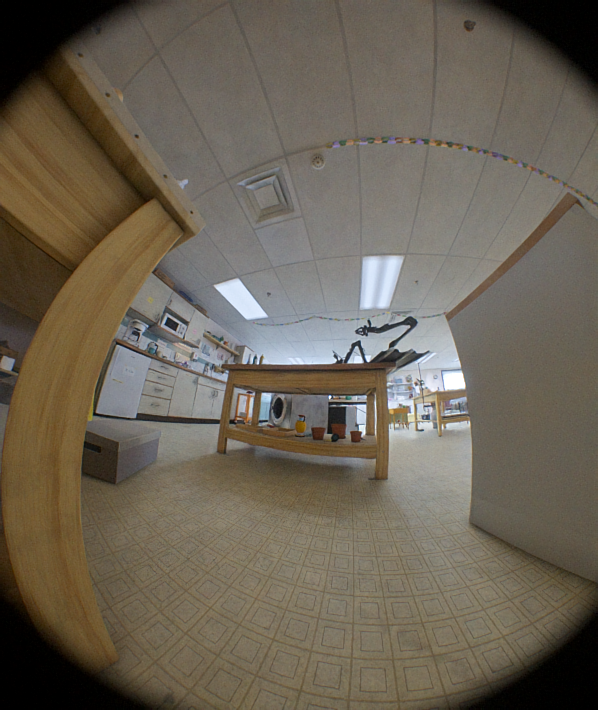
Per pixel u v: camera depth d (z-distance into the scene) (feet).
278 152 2.580
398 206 3.658
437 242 4.435
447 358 15.627
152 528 0.723
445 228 3.832
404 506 1.615
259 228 4.886
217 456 3.495
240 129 1.912
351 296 8.233
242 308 9.831
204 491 1.762
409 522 1.235
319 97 1.307
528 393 0.743
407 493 1.977
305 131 2.081
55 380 0.190
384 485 2.439
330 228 4.825
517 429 0.779
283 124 1.911
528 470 0.537
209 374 10.789
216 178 3.049
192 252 5.599
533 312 0.714
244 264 6.510
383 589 0.458
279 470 3.302
